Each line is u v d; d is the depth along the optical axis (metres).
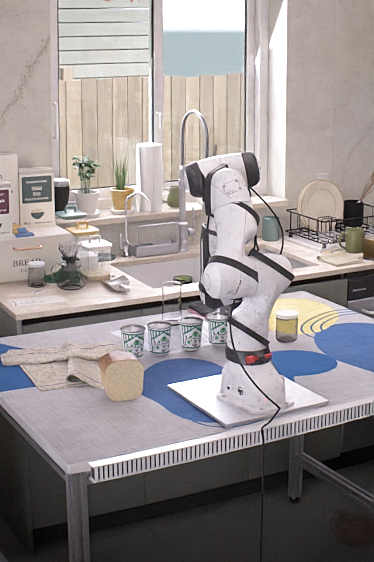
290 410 2.638
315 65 4.528
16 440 3.479
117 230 4.175
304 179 4.584
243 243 2.678
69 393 2.774
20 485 3.491
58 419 2.588
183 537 3.636
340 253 4.134
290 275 2.708
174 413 2.639
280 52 4.489
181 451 2.435
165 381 2.876
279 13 4.472
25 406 2.672
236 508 3.867
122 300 3.511
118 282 3.708
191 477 3.767
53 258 3.771
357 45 4.624
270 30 4.549
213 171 2.782
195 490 3.784
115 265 4.048
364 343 3.205
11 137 3.903
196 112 4.049
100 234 4.141
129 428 2.538
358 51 4.631
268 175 4.656
